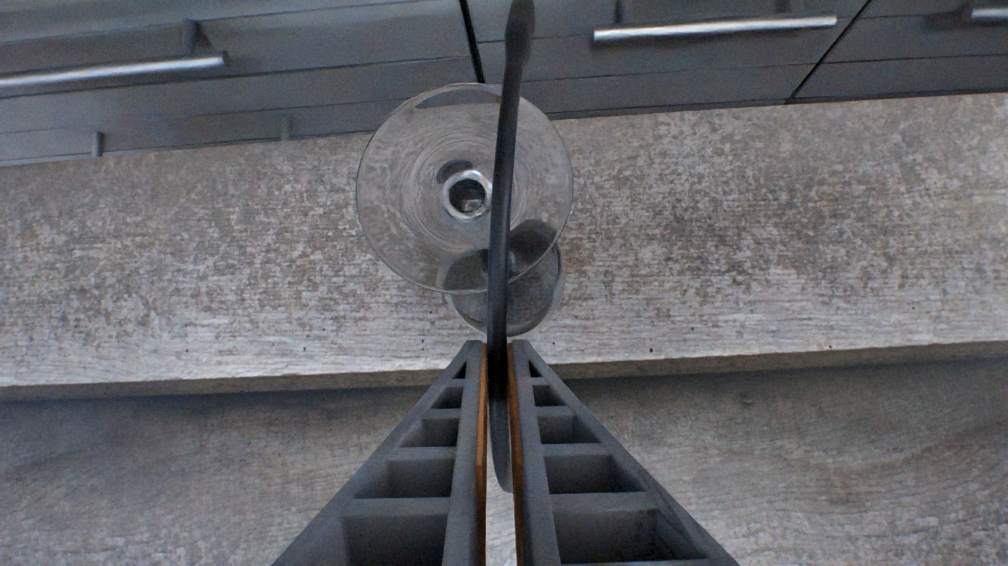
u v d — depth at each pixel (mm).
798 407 353
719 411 355
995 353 349
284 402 374
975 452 342
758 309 363
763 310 363
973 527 335
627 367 363
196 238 395
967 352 351
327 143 399
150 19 432
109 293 393
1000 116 371
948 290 357
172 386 380
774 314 362
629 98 591
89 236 400
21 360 390
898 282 360
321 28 455
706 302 366
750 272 367
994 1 404
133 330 388
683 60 523
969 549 334
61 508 373
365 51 490
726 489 348
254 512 365
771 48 508
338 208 391
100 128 602
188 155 405
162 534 366
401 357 373
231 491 367
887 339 355
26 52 462
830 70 547
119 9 418
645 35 416
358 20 448
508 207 143
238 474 369
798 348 358
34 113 562
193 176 402
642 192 379
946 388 348
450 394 123
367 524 80
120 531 368
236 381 378
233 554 361
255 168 400
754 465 349
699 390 358
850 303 360
